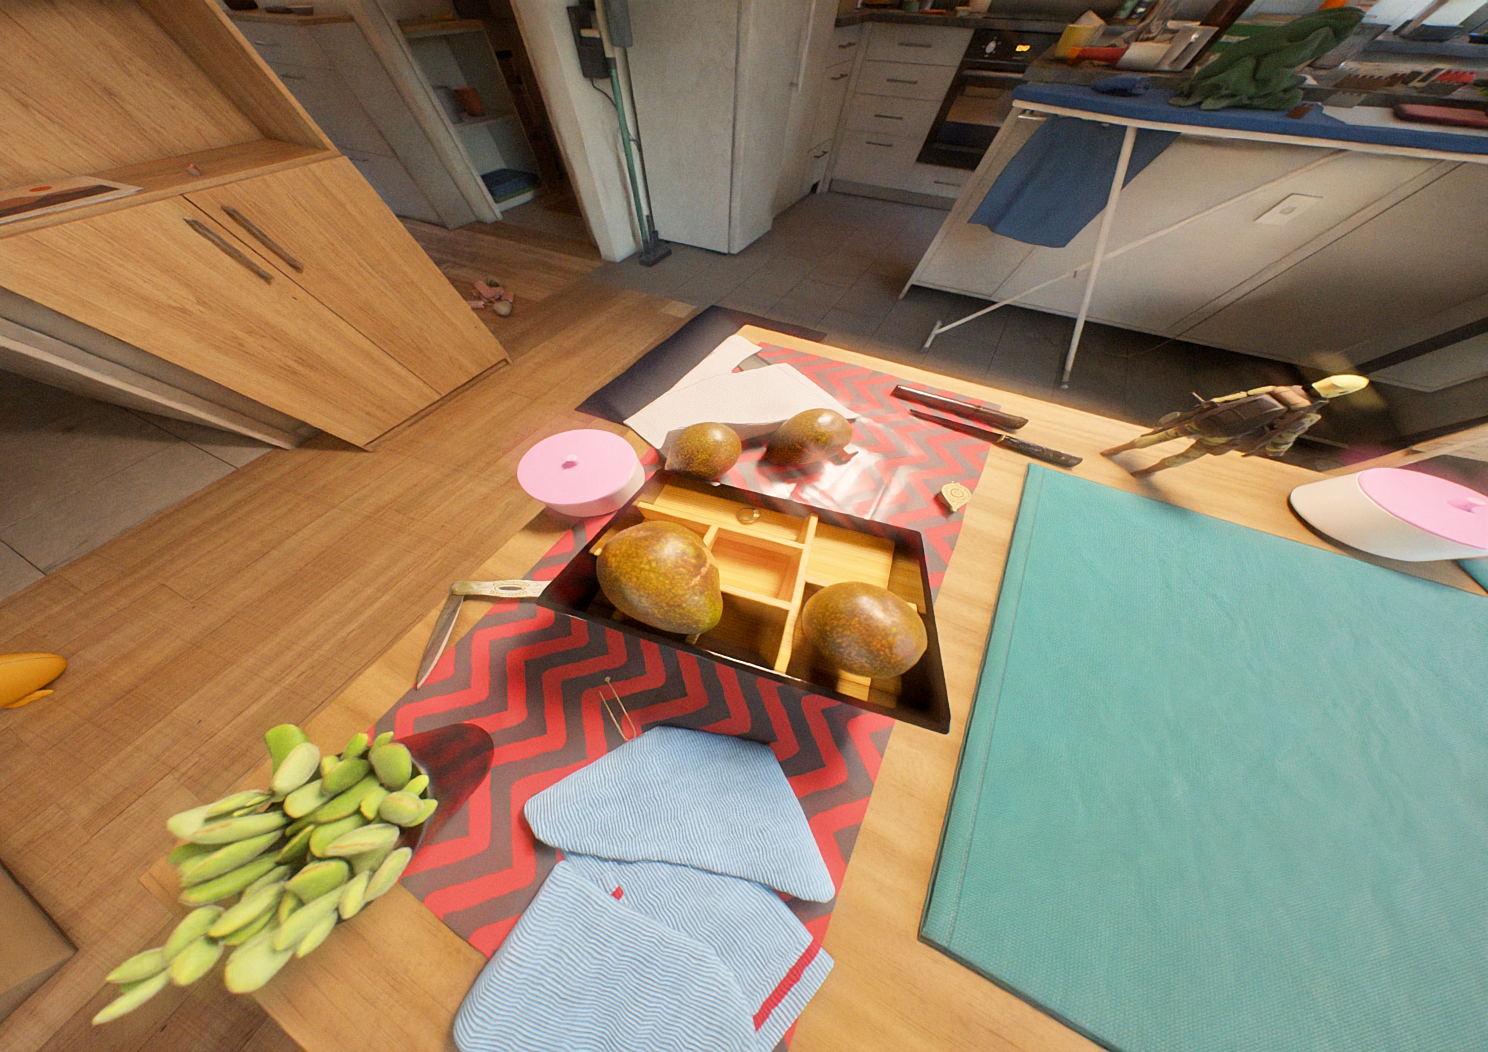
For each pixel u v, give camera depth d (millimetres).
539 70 1440
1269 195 1116
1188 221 1037
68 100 671
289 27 1492
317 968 191
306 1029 181
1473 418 1240
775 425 366
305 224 837
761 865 208
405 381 1212
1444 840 221
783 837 214
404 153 1914
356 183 868
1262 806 229
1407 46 1424
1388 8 1580
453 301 1197
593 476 312
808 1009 186
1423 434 1261
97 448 1270
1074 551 327
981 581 314
